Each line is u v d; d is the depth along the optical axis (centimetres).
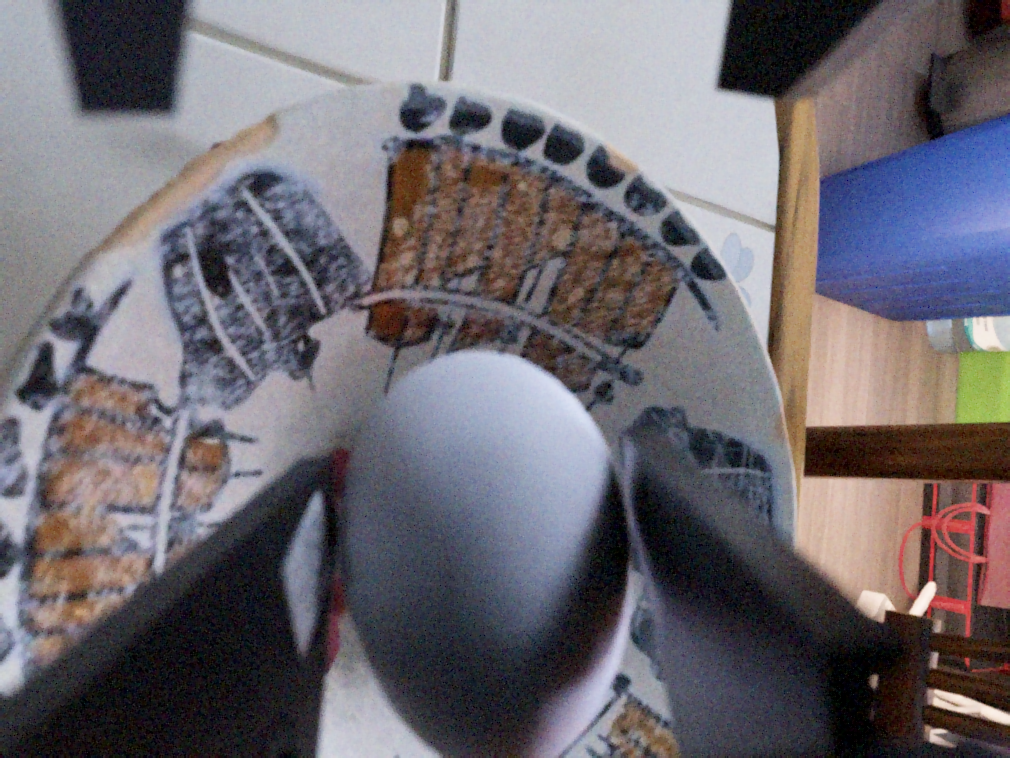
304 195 20.7
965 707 166.1
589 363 28.3
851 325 169.9
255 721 7.5
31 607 17.1
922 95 186.2
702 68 39.0
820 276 150.7
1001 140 123.0
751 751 6.0
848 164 170.4
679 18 38.2
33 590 17.1
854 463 55.1
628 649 28.5
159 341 19.0
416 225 23.4
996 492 174.8
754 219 41.1
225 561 7.1
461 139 22.9
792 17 9.1
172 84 5.5
